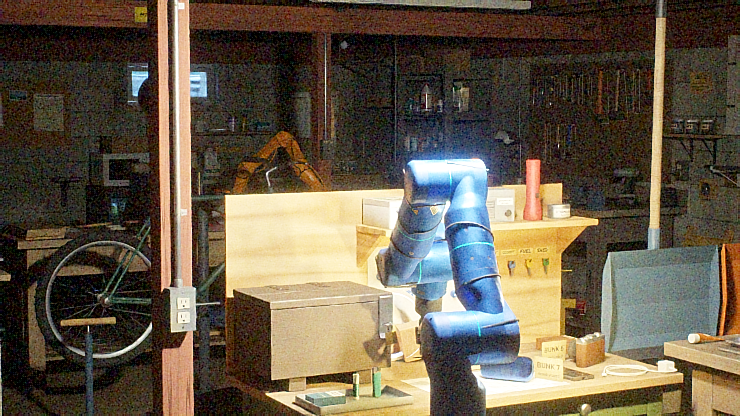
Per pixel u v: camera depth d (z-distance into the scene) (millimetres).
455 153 9420
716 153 7520
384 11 7664
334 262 3793
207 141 10988
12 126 10204
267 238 3687
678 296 4184
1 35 10123
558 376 3564
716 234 7546
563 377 3605
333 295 3491
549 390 3461
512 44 9338
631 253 4044
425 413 3281
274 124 11265
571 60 8722
